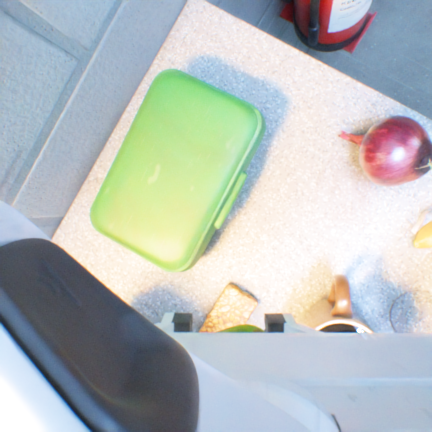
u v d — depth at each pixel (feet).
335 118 1.509
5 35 0.992
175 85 1.375
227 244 1.588
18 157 1.280
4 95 1.093
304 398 0.321
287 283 1.543
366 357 0.452
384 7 4.293
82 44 1.246
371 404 0.375
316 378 0.408
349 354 0.459
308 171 1.528
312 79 1.525
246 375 0.326
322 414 0.321
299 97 1.534
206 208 1.355
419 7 4.225
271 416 0.178
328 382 0.407
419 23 4.226
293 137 1.539
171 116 1.378
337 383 0.408
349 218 1.499
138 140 1.401
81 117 1.455
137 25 1.438
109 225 1.422
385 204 1.474
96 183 1.697
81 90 1.369
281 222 1.547
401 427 0.326
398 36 4.266
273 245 1.553
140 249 1.403
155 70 1.646
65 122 1.391
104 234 1.446
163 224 1.383
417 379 0.408
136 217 1.402
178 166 1.373
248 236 1.572
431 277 1.444
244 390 0.188
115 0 1.266
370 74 4.320
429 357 0.453
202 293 1.608
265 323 0.669
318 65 1.520
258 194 1.565
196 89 1.360
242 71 1.577
